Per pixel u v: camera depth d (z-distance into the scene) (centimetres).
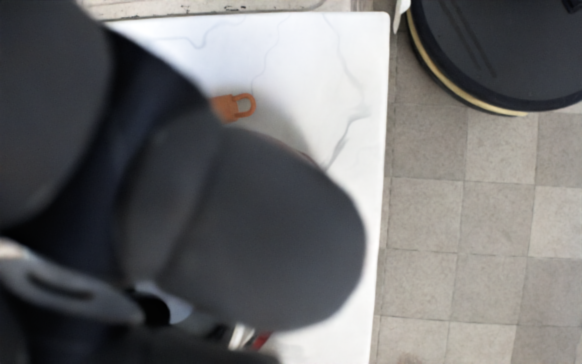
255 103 29.8
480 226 110.4
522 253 108.1
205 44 31.5
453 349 113.2
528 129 106.4
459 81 85.7
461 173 110.9
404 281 115.4
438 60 86.4
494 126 108.3
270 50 30.5
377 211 29.5
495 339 110.5
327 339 30.6
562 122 104.2
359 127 29.4
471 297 111.6
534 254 107.4
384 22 28.7
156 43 32.4
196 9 35.9
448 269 112.7
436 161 112.2
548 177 105.7
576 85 79.9
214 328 12.4
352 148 29.6
